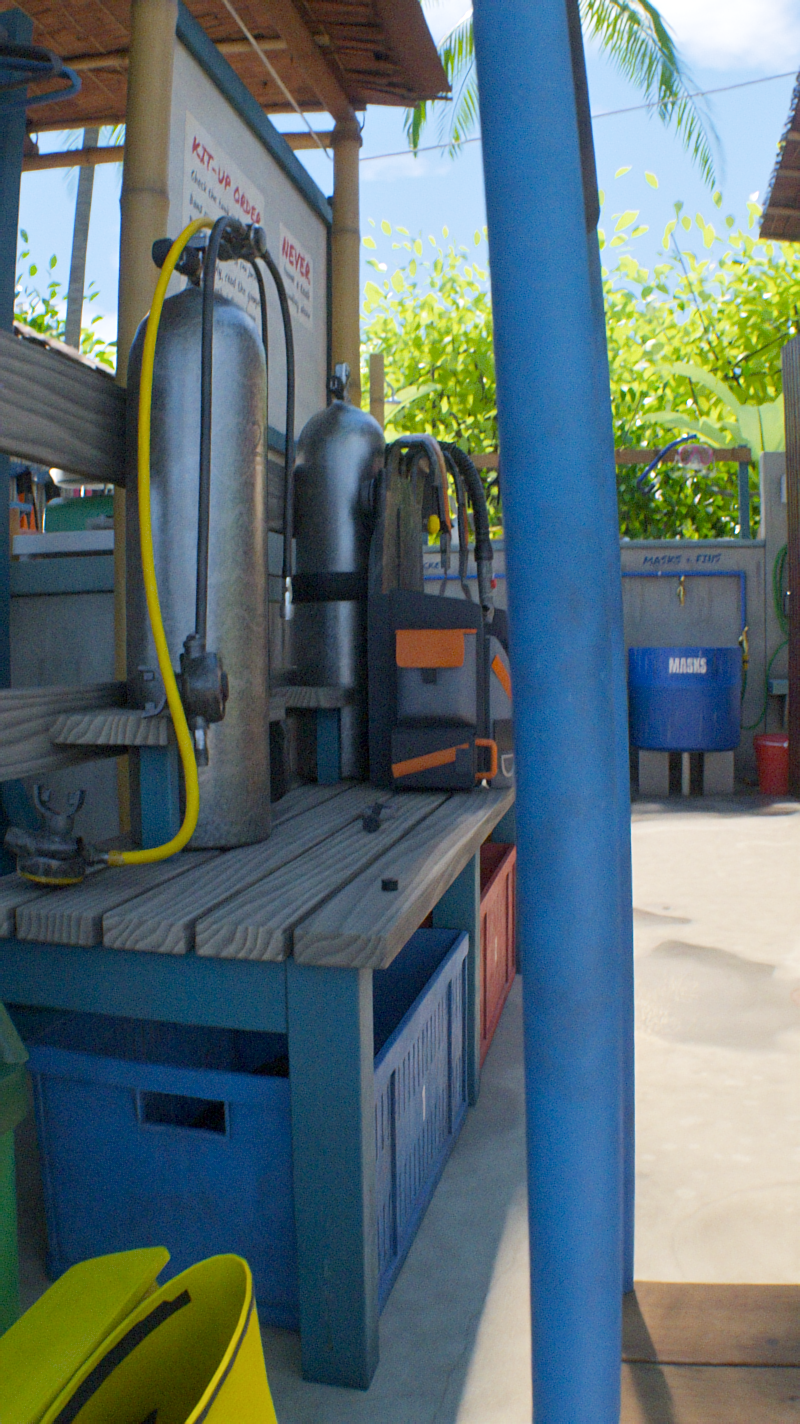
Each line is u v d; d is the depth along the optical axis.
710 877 3.211
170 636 1.246
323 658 1.935
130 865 1.174
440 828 1.414
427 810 1.576
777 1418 0.603
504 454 0.245
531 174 0.235
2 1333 0.686
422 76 2.846
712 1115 1.544
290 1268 1.027
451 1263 1.170
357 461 1.921
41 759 1.148
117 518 1.688
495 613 2.138
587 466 0.240
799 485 4.588
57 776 1.955
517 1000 2.128
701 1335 0.706
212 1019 0.954
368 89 2.874
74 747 1.222
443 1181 1.375
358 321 2.953
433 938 1.577
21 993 0.999
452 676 1.725
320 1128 0.931
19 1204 1.273
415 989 1.587
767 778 4.925
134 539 1.268
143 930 0.941
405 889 1.058
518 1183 1.364
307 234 2.883
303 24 2.439
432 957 1.579
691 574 5.403
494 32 0.236
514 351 0.239
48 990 0.992
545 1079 0.245
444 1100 1.424
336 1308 0.937
